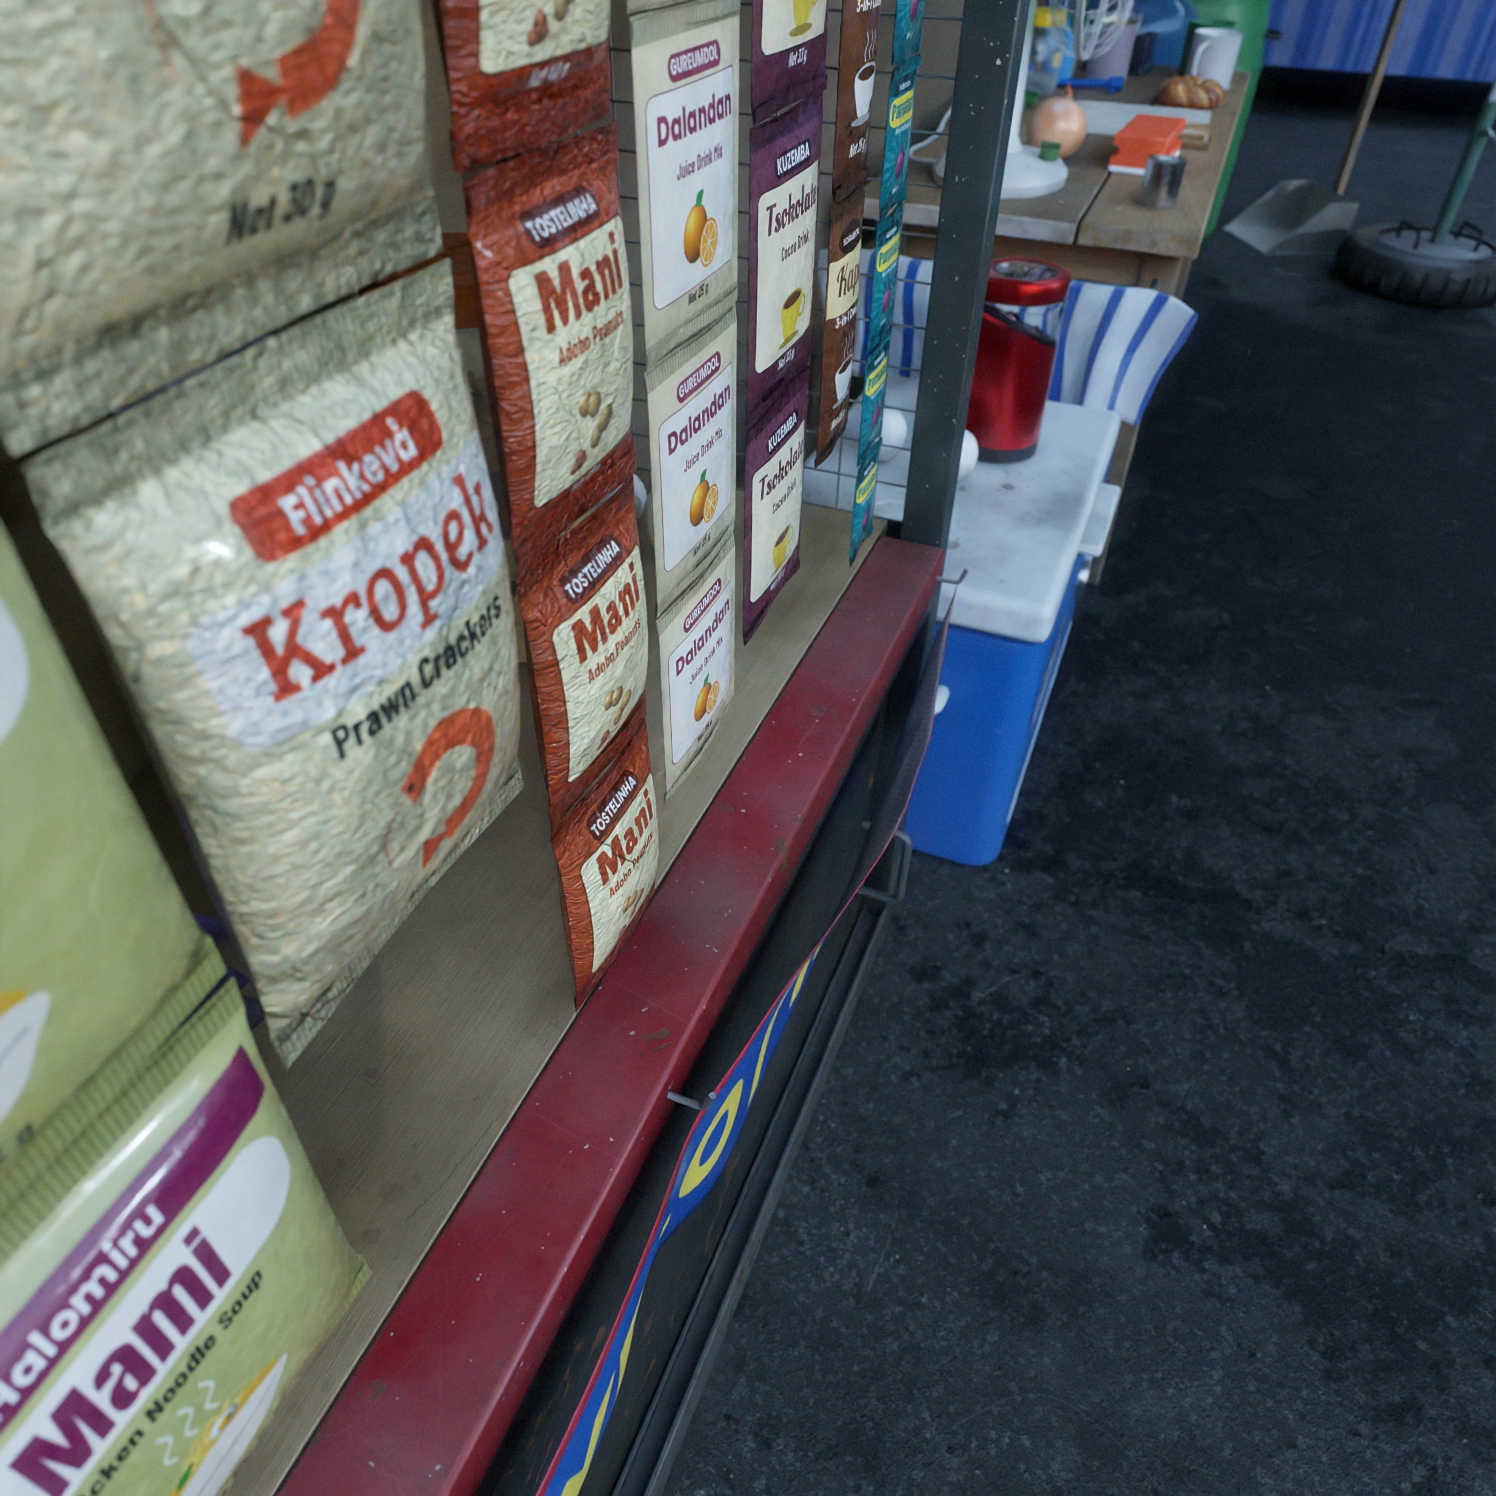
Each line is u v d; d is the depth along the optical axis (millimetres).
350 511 218
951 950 1077
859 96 472
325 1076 439
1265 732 1345
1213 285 2662
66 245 156
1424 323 2477
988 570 983
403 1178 406
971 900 1128
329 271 218
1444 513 1786
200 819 221
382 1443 340
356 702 228
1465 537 1726
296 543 208
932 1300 822
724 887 520
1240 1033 1008
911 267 1308
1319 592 1595
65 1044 189
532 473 299
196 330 190
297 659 213
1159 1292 829
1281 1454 747
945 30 1678
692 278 368
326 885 244
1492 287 2504
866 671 654
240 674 205
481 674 267
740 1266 766
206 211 172
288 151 180
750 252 414
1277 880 1156
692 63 331
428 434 240
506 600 278
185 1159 231
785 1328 805
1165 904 1128
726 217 381
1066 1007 1027
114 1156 223
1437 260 2516
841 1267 839
